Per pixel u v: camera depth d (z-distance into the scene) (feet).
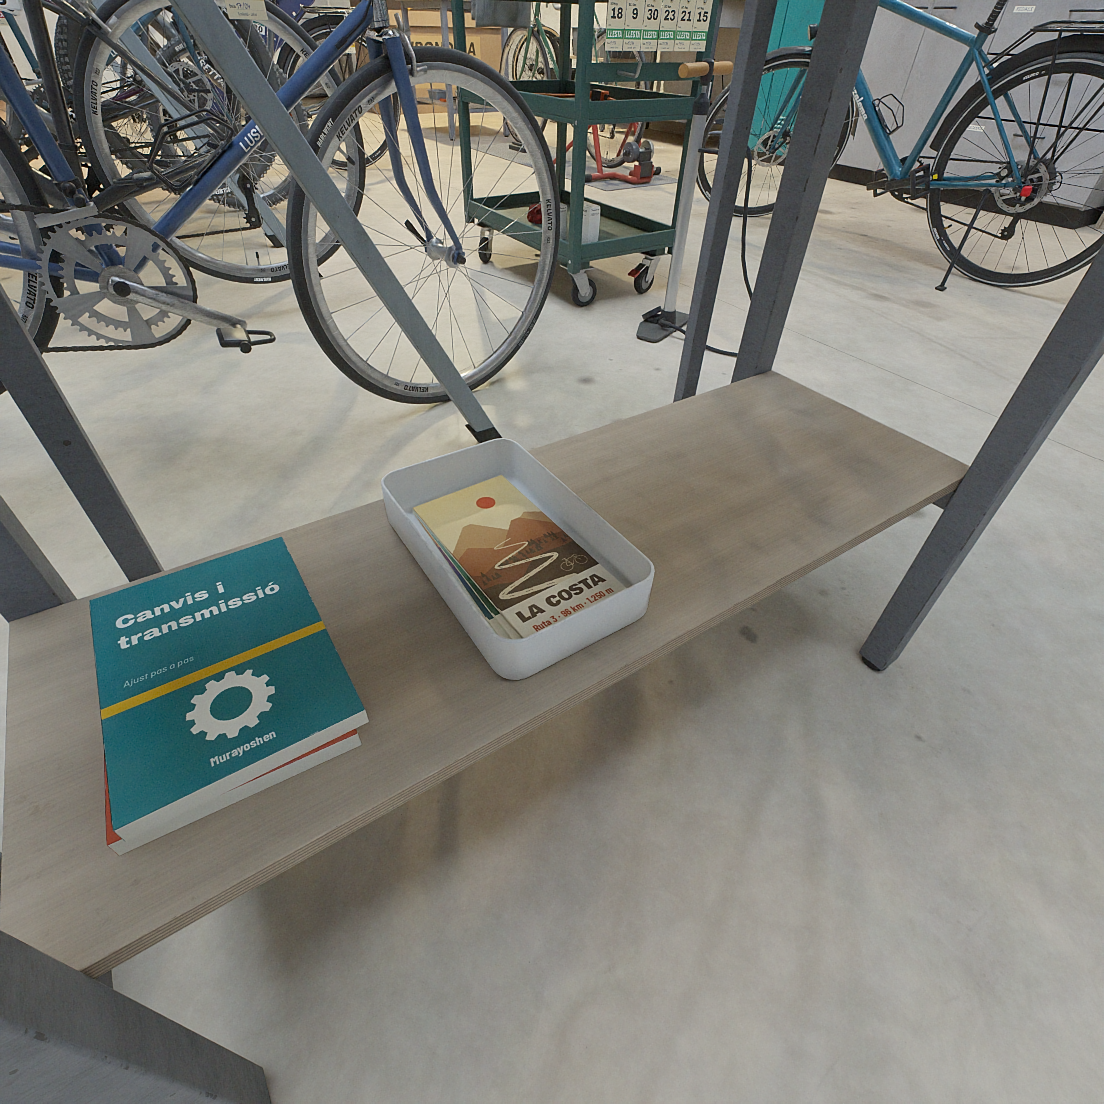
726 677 2.819
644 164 11.282
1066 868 2.203
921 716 2.681
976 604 3.219
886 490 2.142
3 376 1.476
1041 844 2.267
